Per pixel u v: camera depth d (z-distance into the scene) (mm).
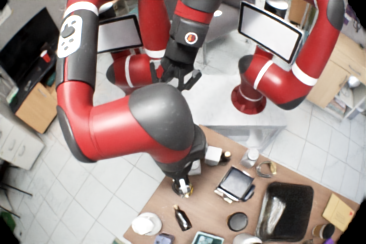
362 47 845
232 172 495
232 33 2096
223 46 1985
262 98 907
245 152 665
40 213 1232
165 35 540
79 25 289
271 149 1367
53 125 1719
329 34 341
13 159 1189
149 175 1384
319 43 379
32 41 1265
